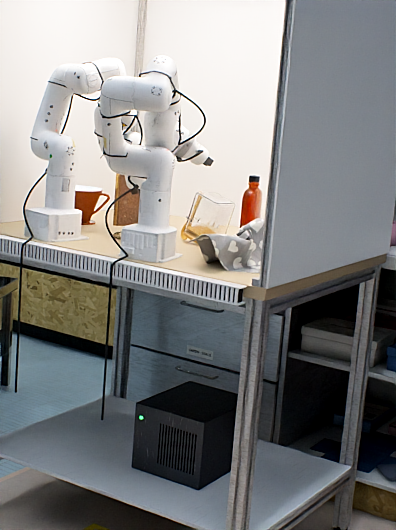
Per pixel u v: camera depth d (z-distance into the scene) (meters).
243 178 3.108
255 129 3.063
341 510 3.022
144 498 2.634
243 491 2.361
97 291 4.560
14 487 3.175
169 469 2.756
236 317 3.311
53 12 2.873
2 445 2.915
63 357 4.620
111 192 3.267
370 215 2.700
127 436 3.067
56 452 2.896
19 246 2.597
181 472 2.734
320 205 2.407
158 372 3.521
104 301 4.544
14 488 3.168
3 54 2.730
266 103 3.030
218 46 3.096
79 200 2.903
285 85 2.152
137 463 2.815
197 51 3.140
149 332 3.520
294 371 3.319
